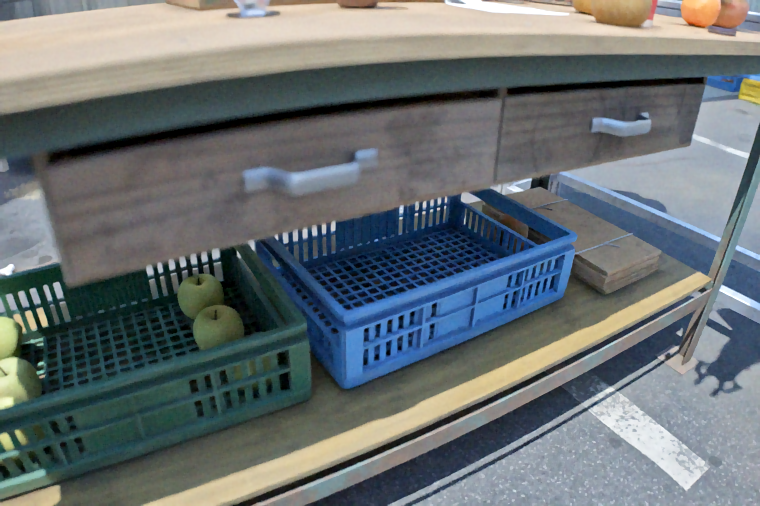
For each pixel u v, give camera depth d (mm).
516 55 539
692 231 1620
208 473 695
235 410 762
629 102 688
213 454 724
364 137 511
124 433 684
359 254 1187
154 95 386
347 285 1080
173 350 894
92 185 404
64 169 387
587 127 666
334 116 487
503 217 1211
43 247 1743
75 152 682
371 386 854
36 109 347
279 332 729
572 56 579
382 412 805
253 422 781
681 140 800
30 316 986
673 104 745
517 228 1189
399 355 877
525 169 642
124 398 650
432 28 463
